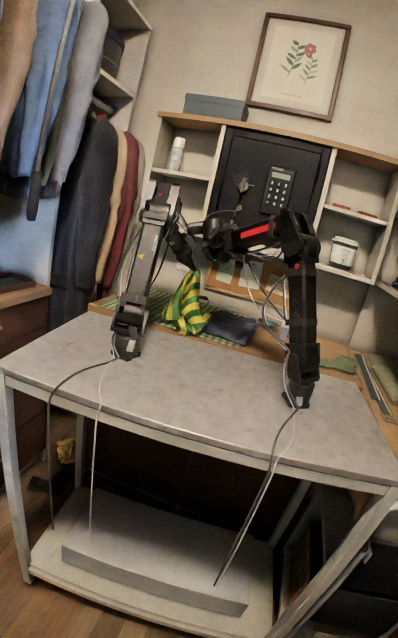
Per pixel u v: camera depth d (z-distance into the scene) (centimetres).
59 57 63.1
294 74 115.3
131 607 84.9
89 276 120.6
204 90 127.4
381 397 94.3
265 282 142.7
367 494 83.2
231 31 116.8
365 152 104.3
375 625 75.1
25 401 123.1
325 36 107.1
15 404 117.1
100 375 68.9
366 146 117.0
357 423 71.5
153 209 79.5
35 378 61.5
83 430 115.4
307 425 67.2
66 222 117.4
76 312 126.9
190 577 89.6
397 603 70.7
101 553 90.9
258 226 80.9
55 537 100.5
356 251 120.1
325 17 105.2
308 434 64.0
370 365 121.1
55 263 124.4
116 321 79.9
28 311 112.1
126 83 131.9
